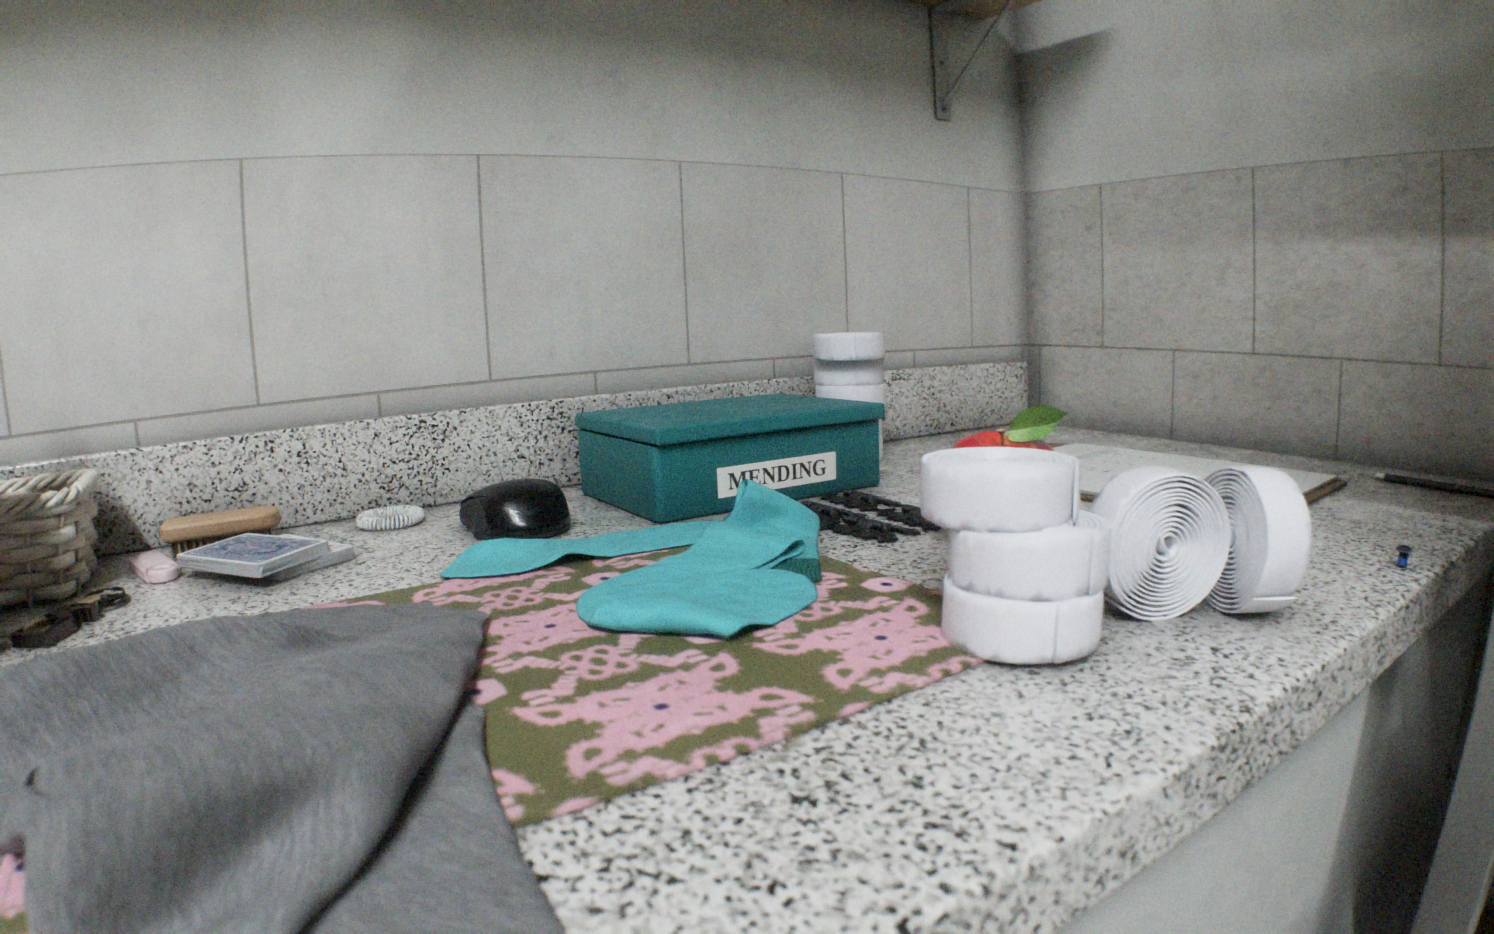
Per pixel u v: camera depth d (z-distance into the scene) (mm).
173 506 598
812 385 897
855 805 245
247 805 191
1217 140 812
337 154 638
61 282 543
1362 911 562
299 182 627
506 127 708
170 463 593
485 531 583
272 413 645
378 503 685
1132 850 243
